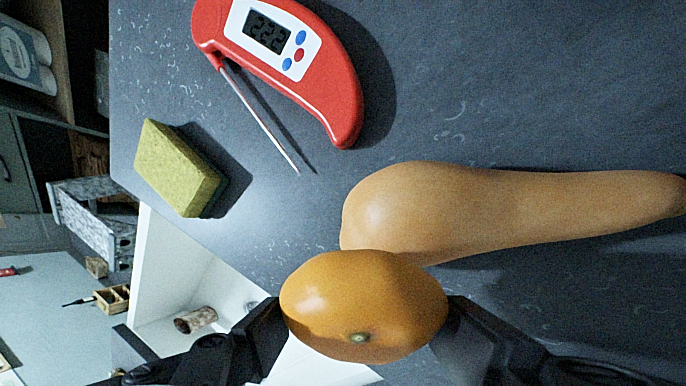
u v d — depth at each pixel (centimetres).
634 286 10.1
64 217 84.1
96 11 105.2
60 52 80.2
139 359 62.1
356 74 11.2
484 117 10.3
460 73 10.1
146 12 16.7
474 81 10.0
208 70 16.1
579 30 8.2
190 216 21.2
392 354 6.8
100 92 105.2
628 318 10.7
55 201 78.2
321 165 14.9
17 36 75.7
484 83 9.9
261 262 21.6
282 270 20.7
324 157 14.6
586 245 10.4
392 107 11.8
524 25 8.7
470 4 9.2
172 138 17.8
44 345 200.6
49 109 100.8
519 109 9.7
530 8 8.5
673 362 10.5
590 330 11.5
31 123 125.4
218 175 18.9
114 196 140.7
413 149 12.1
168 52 17.1
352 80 11.0
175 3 15.3
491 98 9.9
